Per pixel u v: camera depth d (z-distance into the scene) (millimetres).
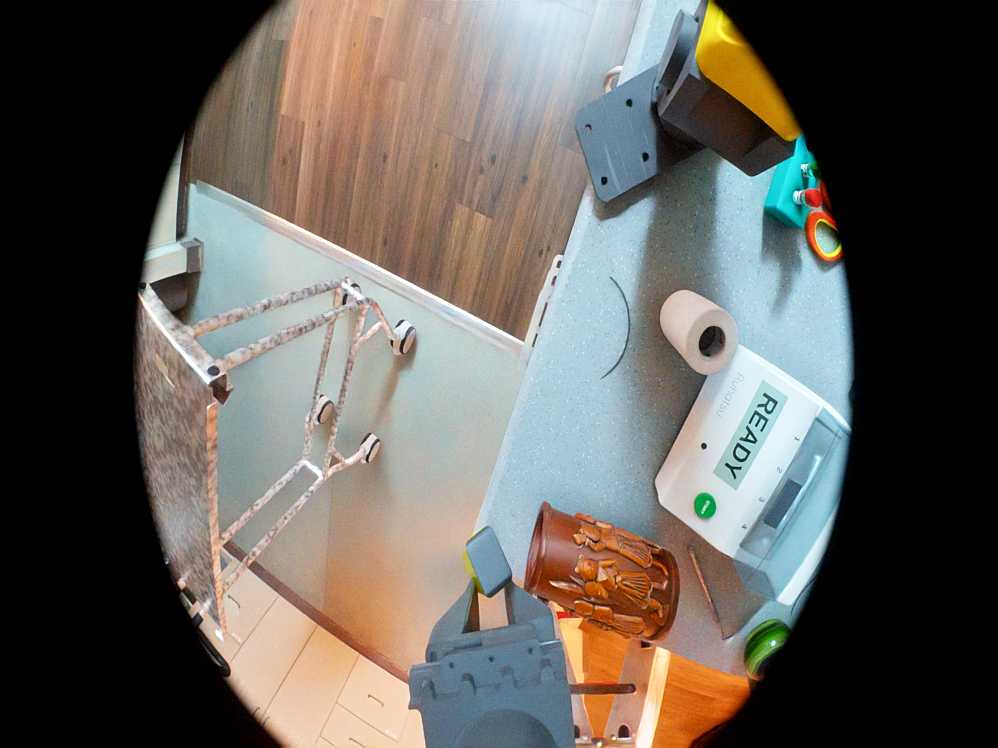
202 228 1521
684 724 1712
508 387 1356
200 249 1545
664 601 314
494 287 1256
